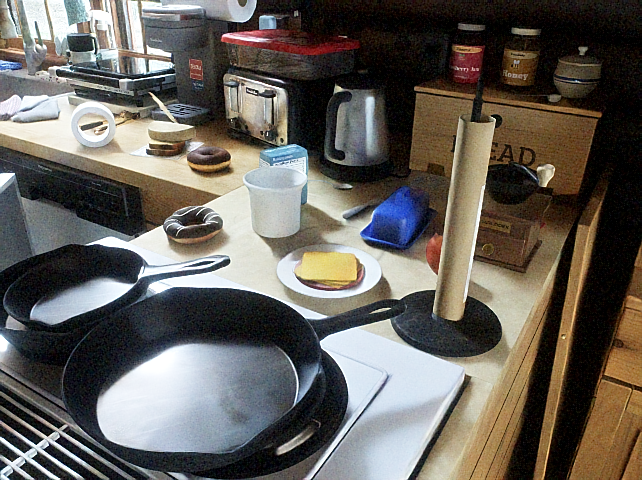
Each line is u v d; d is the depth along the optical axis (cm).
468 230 69.3
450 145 124.5
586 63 111.1
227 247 96.6
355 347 70.2
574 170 112.5
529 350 99.0
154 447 52.3
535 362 119.9
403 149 147.4
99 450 57.7
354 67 157.3
